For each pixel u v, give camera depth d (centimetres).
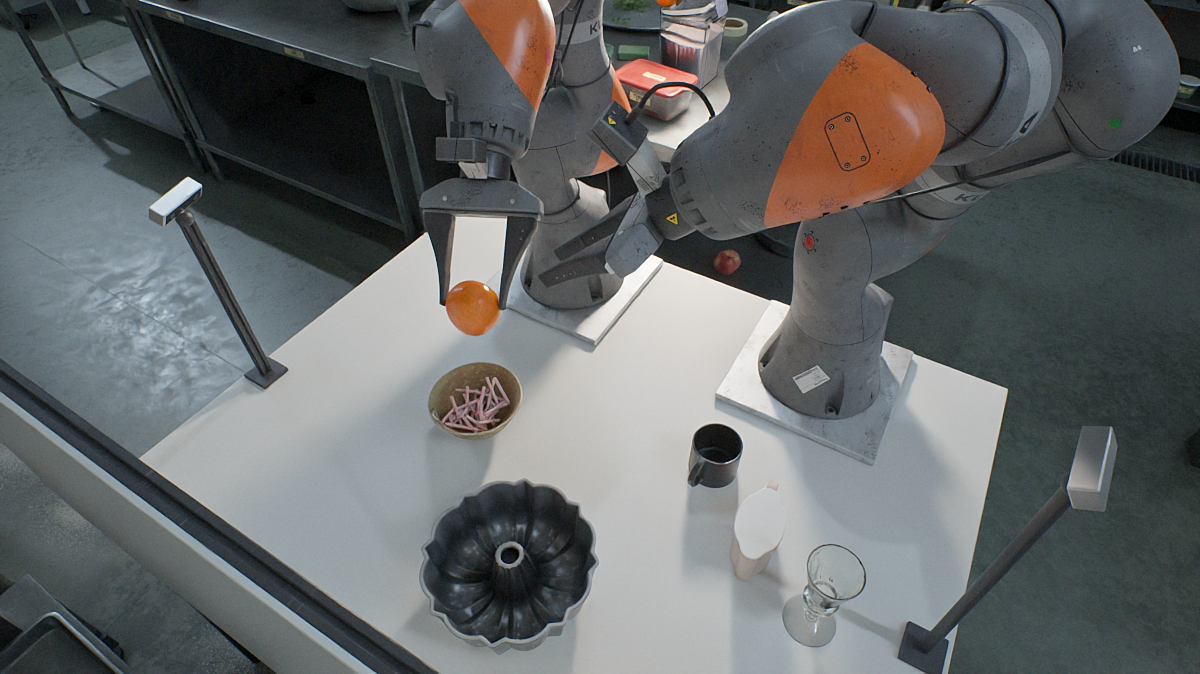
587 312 147.4
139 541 71.4
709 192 54.7
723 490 118.2
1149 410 226.1
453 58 75.6
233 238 288.9
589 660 98.0
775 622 102.0
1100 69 65.1
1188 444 216.2
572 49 112.5
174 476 119.2
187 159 333.9
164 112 323.0
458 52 75.1
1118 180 327.1
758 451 124.0
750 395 131.3
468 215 79.1
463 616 101.3
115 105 328.0
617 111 58.6
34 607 136.8
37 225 294.8
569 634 100.6
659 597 104.6
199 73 295.8
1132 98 64.8
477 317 76.0
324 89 340.5
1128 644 171.7
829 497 117.3
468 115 75.4
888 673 96.9
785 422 126.7
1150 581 183.7
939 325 254.4
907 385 135.5
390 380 135.4
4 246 284.2
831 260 105.0
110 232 291.5
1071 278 274.4
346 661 40.5
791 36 48.9
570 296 146.2
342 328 145.7
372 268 275.4
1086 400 229.0
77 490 73.4
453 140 69.2
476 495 106.5
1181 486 205.1
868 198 50.8
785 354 127.0
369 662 40.4
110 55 369.3
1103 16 64.7
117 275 271.3
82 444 51.3
